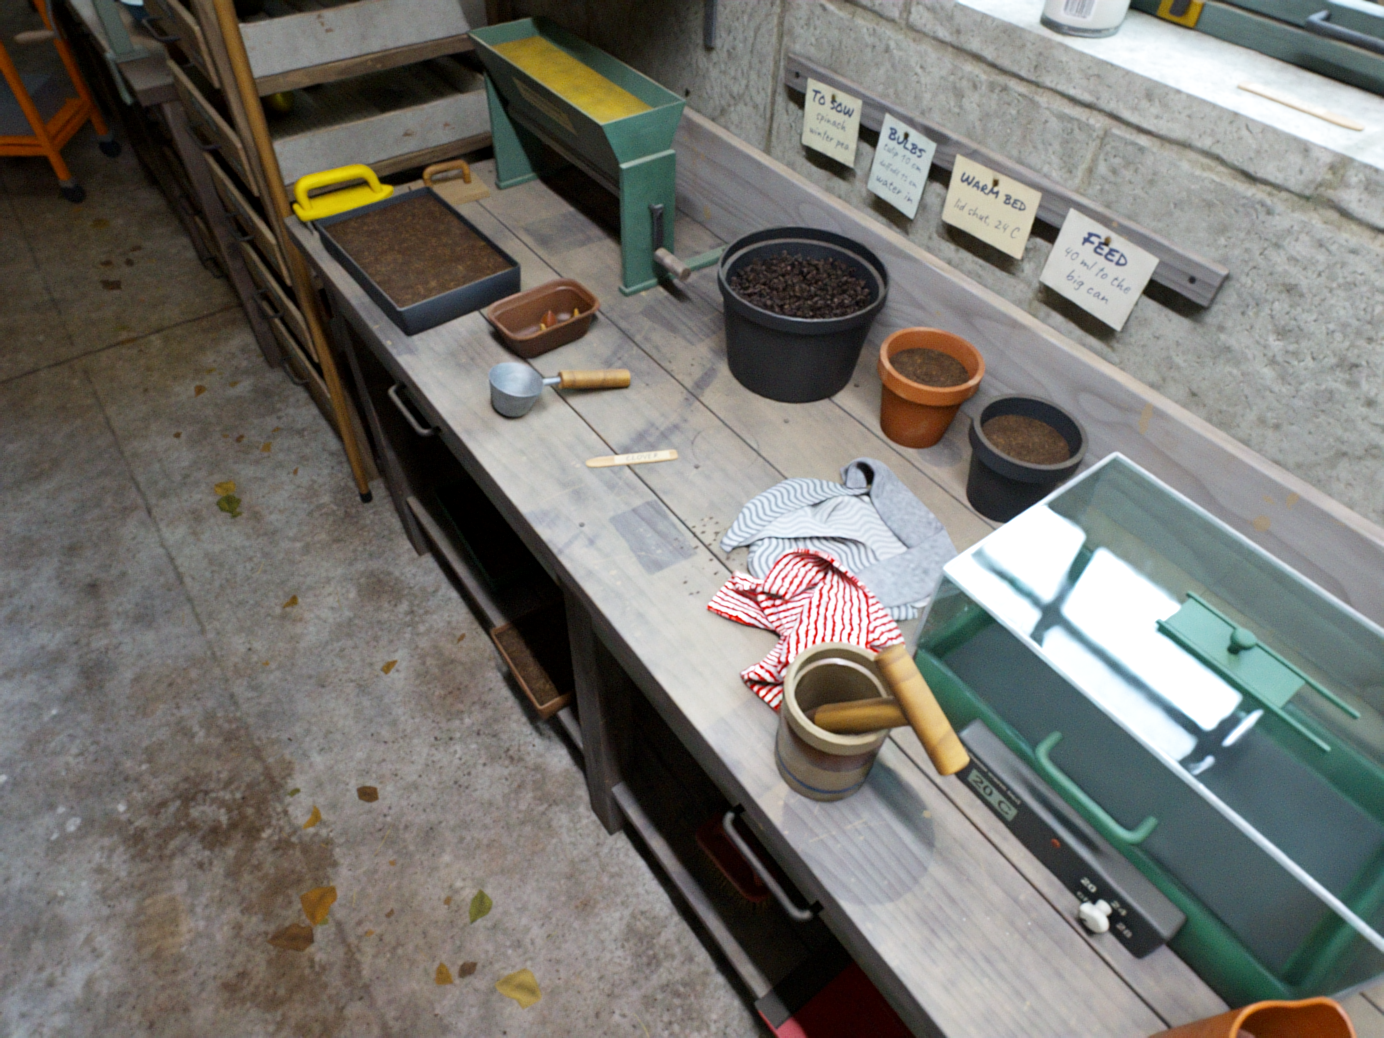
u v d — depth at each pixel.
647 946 1.497
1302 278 0.788
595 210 1.501
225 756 1.706
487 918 1.520
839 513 1.025
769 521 0.998
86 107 3.142
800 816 0.788
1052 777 0.692
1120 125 0.861
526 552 1.768
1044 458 0.983
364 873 1.565
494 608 1.721
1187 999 0.697
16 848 1.575
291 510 2.142
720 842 1.368
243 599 1.959
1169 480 0.959
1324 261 0.768
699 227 1.474
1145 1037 0.678
